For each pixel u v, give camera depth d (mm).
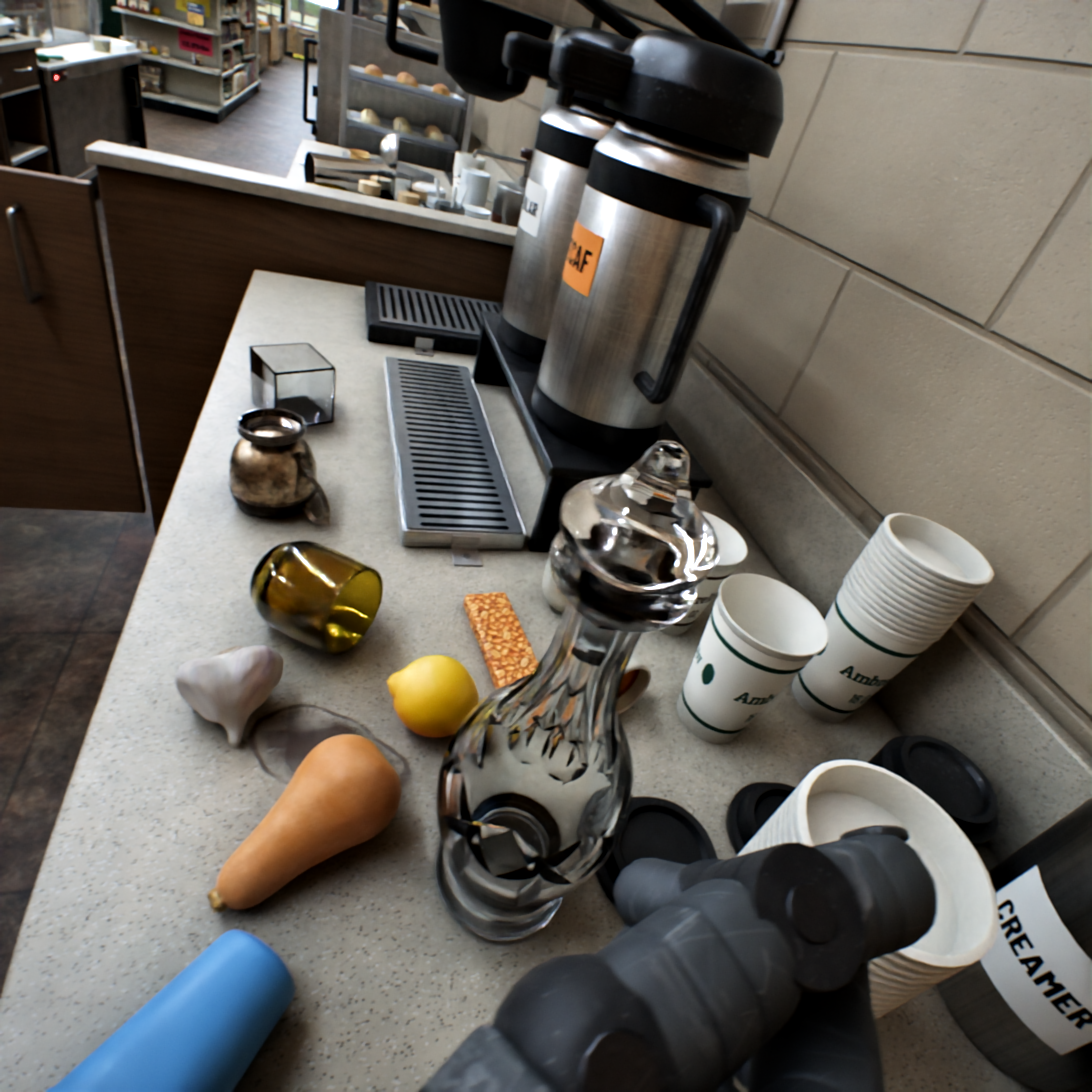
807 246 791
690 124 497
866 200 704
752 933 94
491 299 1387
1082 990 340
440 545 661
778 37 841
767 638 548
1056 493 508
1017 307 542
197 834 384
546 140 712
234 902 345
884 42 685
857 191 716
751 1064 104
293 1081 306
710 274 521
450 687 452
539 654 580
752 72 488
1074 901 347
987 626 559
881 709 638
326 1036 323
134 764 408
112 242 1138
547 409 681
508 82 684
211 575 554
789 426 814
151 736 426
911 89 651
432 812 435
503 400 990
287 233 1203
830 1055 97
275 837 357
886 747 522
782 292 834
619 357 616
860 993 111
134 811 385
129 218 1121
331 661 514
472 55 875
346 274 1278
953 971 237
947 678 572
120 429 1375
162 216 1133
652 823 455
